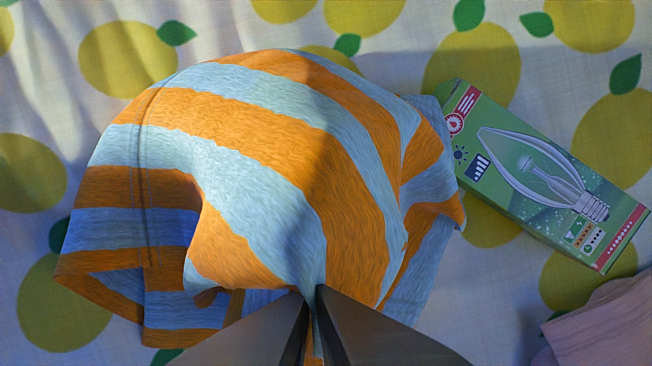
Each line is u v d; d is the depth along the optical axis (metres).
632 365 0.261
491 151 0.220
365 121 0.170
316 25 0.245
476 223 0.263
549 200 0.225
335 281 0.140
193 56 0.243
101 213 0.233
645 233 0.269
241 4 0.242
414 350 0.088
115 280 0.254
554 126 0.259
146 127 0.224
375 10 0.246
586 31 0.253
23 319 0.255
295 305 0.119
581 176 0.224
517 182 0.223
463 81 0.215
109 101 0.244
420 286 0.257
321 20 0.245
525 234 0.265
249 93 0.191
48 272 0.253
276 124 0.165
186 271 0.168
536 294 0.270
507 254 0.266
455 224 0.248
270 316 0.110
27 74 0.240
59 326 0.257
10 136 0.243
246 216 0.141
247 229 0.137
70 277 0.247
